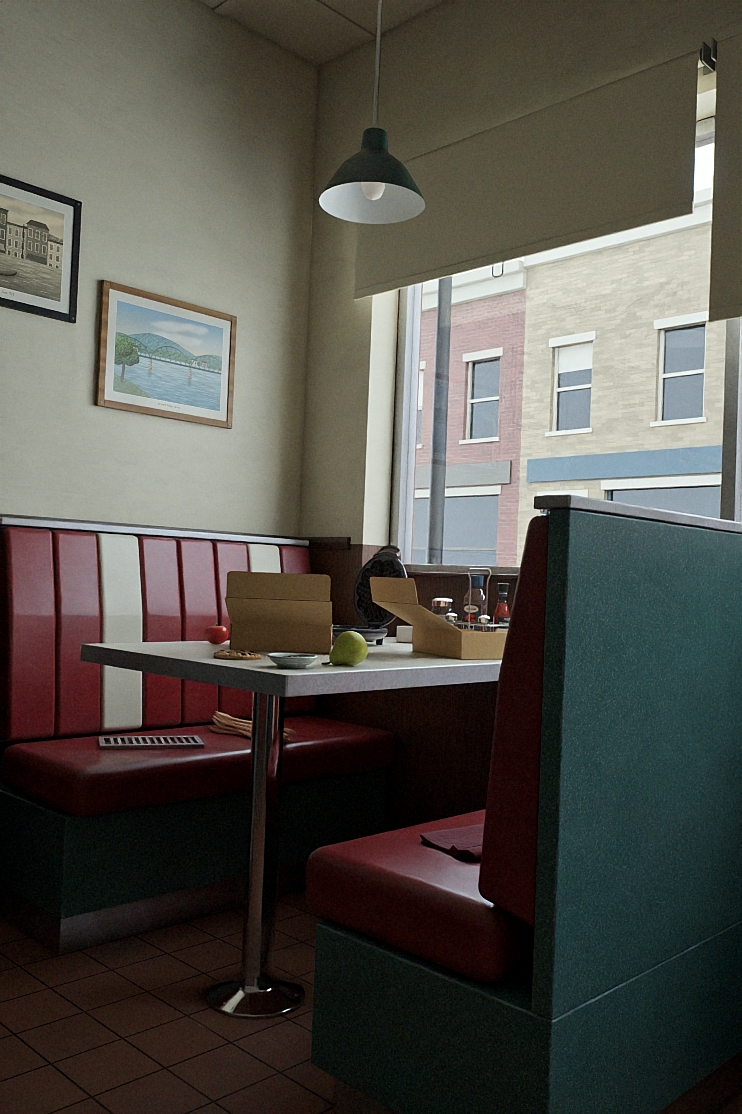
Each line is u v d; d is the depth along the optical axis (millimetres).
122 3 2913
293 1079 1767
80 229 2806
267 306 3330
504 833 1370
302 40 3316
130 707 2759
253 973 2072
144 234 2978
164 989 2125
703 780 1612
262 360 3317
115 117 2901
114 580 2761
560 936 1310
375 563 2659
